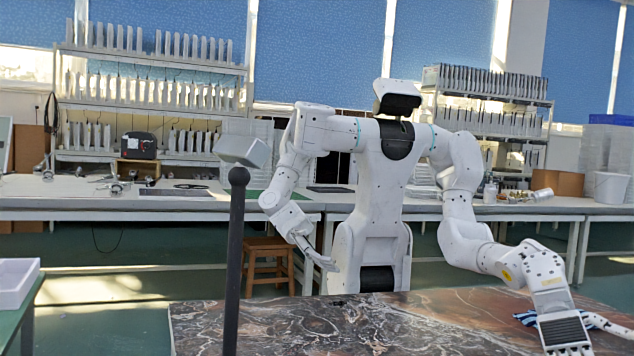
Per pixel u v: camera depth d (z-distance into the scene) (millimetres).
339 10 6108
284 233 1428
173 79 5502
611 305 3778
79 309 2949
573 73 7612
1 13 4841
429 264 4627
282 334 1046
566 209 3975
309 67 6058
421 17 6534
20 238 4472
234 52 5708
